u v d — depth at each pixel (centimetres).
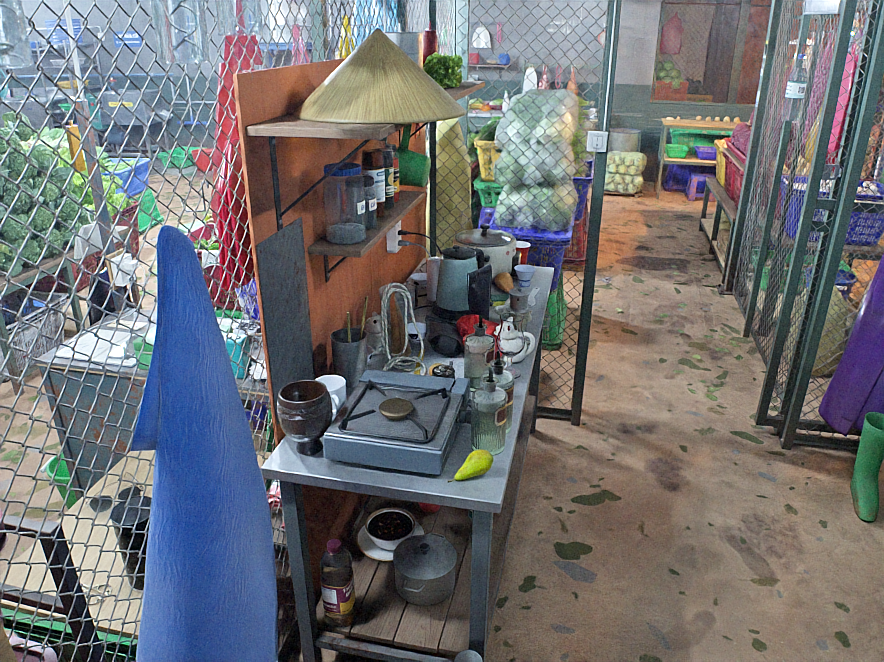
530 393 301.9
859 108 241.8
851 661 195.5
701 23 1185.0
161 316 99.4
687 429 312.9
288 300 170.9
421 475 153.7
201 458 107.4
